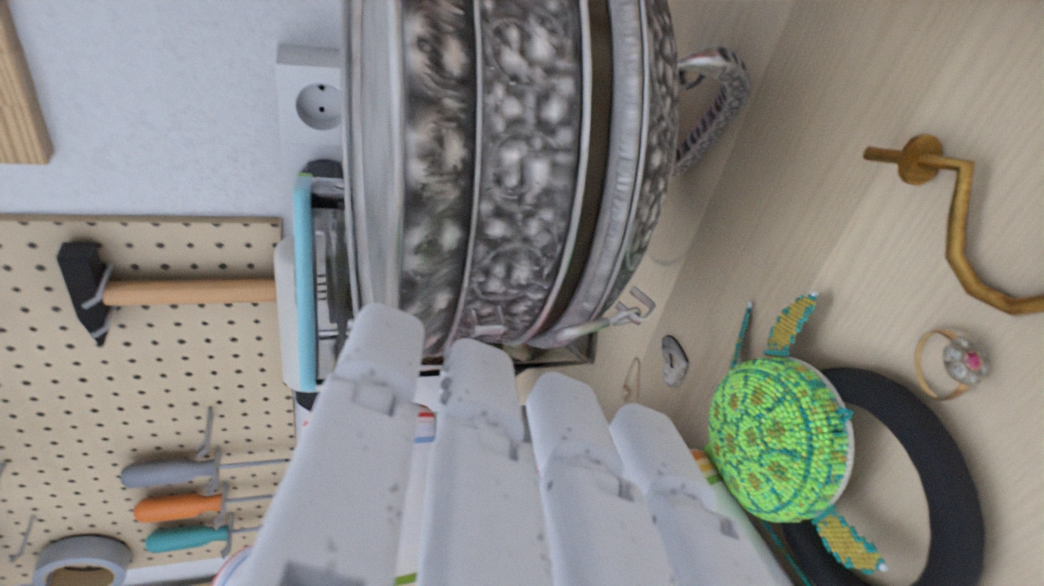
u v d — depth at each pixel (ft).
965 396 0.554
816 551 0.691
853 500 0.675
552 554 0.309
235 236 1.966
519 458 0.315
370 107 0.880
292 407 2.525
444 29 0.494
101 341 1.970
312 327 1.103
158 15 1.562
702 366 0.939
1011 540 0.520
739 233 0.849
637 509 0.322
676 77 0.627
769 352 0.729
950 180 0.563
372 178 0.900
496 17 0.522
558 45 0.545
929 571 0.546
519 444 0.327
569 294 0.666
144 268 1.962
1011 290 0.515
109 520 2.705
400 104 0.468
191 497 2.621
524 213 0.573
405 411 0.308
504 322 0.677
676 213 0.999
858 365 0.665
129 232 1.873
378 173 0.819
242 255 2.016
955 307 0.561
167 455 2.531
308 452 0.252
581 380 1.384
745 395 0.707
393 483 0.257
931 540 0.544
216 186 1.887
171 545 2.720
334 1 1.637
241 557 1.236
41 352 2.071
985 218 0.534
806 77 0.726
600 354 1.286
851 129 0.666
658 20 0.579
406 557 0.732
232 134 1.797
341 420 0.278
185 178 1.848
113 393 2.257
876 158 0.600
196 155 1.811
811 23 0.717
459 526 0.253
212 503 2.638
